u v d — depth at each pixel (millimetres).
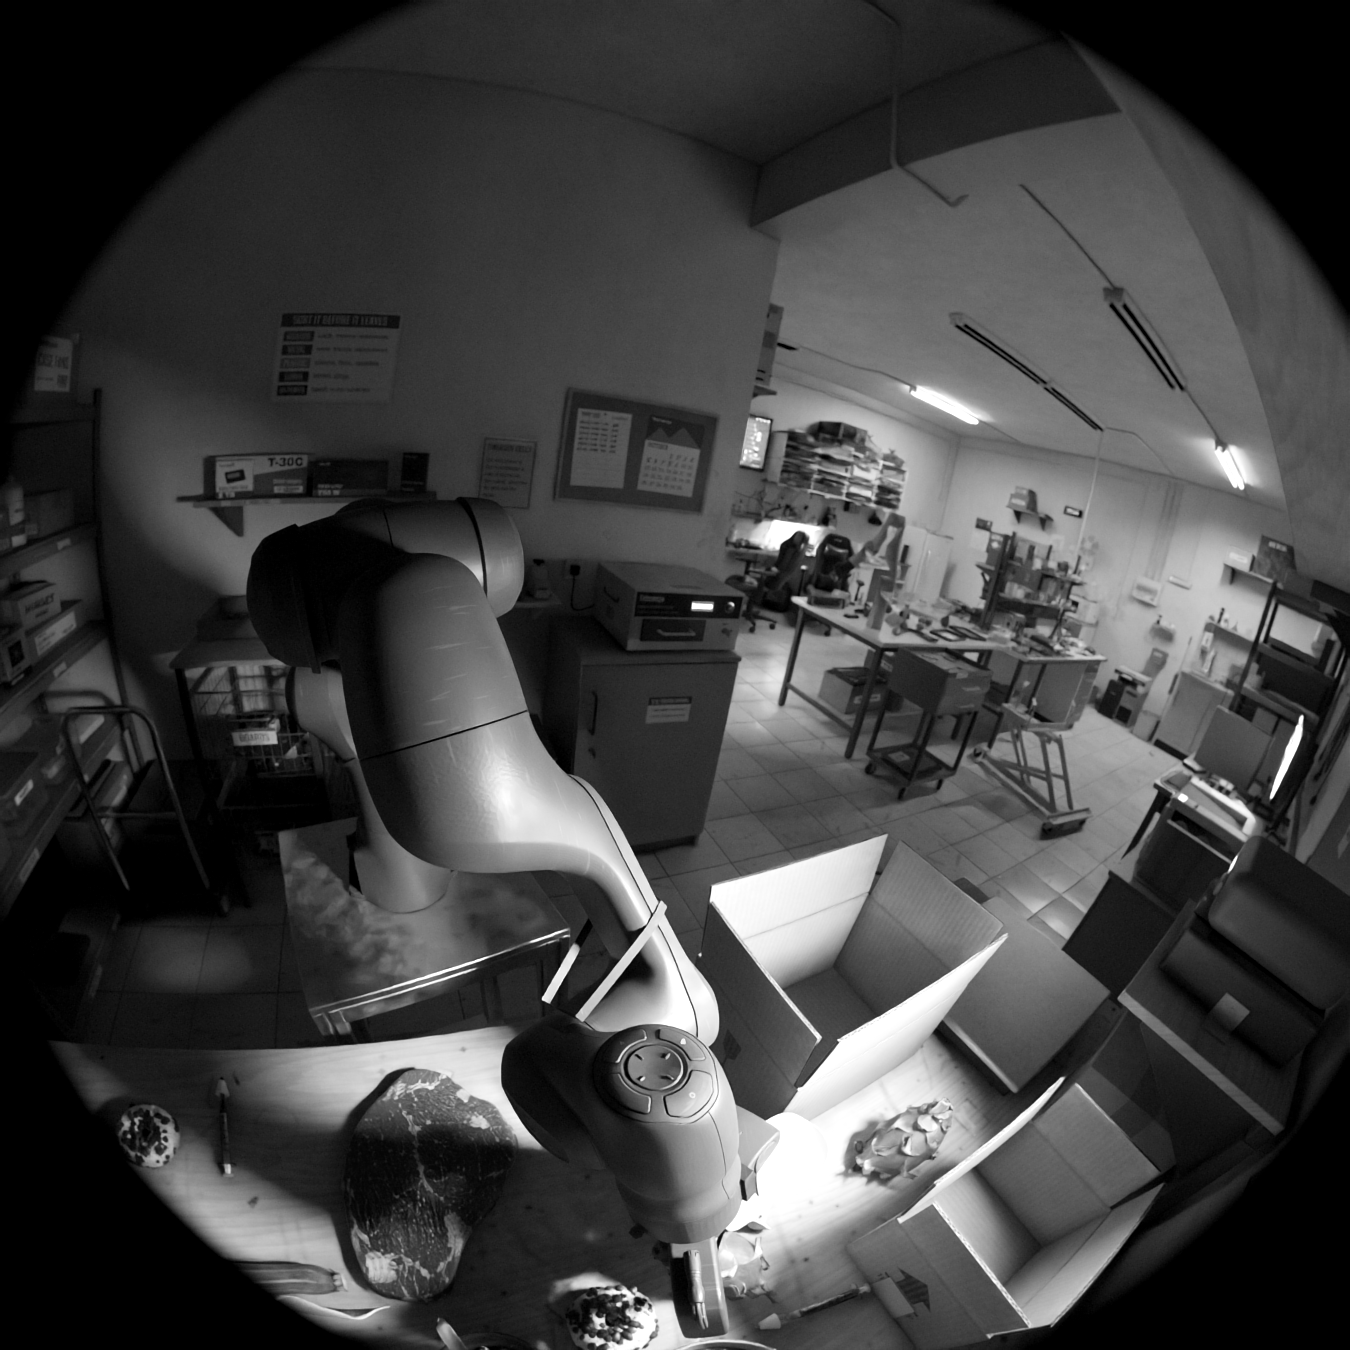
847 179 1260
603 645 1892
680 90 1160
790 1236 384
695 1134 230
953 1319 229
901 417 6703
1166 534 4801
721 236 1728
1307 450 157
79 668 1209
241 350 1174
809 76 997
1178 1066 361
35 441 840
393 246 1266
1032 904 2236
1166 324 1735
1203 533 4382
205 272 977
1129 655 5374
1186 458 3682
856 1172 460
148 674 1388
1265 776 2190
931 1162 468
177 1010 975
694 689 1994
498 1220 356
